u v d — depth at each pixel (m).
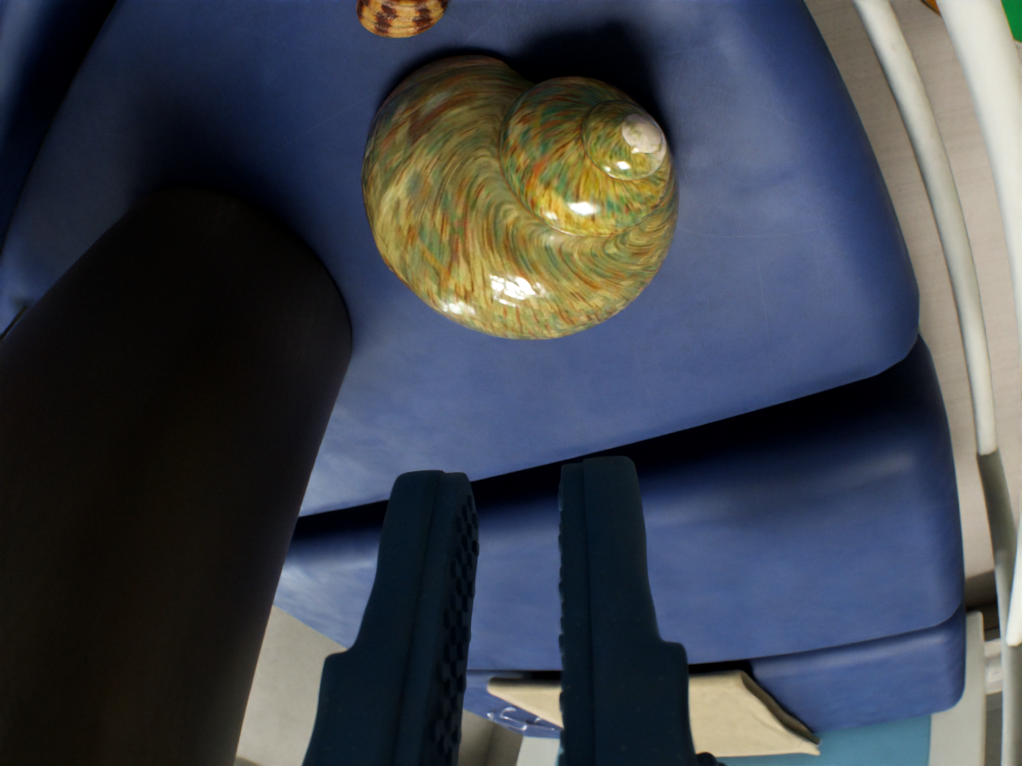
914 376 0.339
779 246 0.249
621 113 0.170
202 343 0.237
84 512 0.170
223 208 0.285
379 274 0.315
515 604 0.586
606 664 0.067
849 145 0.217
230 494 0.222
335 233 0.301
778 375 0.301
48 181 0.315
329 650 2.264
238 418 0.237
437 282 0.208
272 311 0.274
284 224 0.303
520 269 0.199
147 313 0.229
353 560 0.612
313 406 0.293
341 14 0.214
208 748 0.175
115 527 0.176
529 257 0.198
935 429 0.321
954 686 0.606
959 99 0.702
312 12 0.215
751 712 0.673
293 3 0.213
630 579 0.077
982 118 0.134
